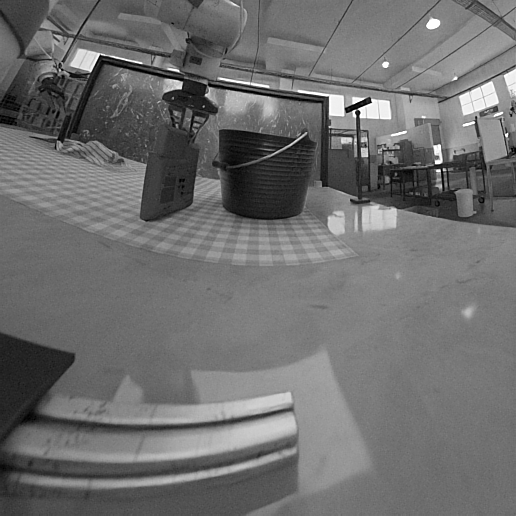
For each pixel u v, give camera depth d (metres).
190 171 0.362
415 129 7.877
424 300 0.102
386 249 0.235
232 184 0.400
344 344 0.065
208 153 0.932
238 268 0.161
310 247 0.253
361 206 0.555
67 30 5.912
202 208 0.366
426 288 0.120
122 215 0.180
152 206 0.218
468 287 0.101
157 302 0.067
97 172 0.310
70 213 0.108
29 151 0.178
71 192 0.153
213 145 0.964
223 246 0.210
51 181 0.142
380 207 0.523
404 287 0.130
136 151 0.755
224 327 0.067
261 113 1.158
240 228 0.299
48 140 0.316
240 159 0.416
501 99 8.847
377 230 0.328
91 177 0.259
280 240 0.272
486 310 0.066
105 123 0.722
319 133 1.228
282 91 1.234
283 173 0.428
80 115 0.643
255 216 0.368
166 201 0.254
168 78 1.019
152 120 0.873
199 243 0.197
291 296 0.123
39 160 0.175
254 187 0.393
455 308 0.080
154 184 0.238
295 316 0.094
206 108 0.390
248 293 0.117
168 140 0.296
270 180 0.408
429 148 6.822
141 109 0.867
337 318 0.094
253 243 0.243
